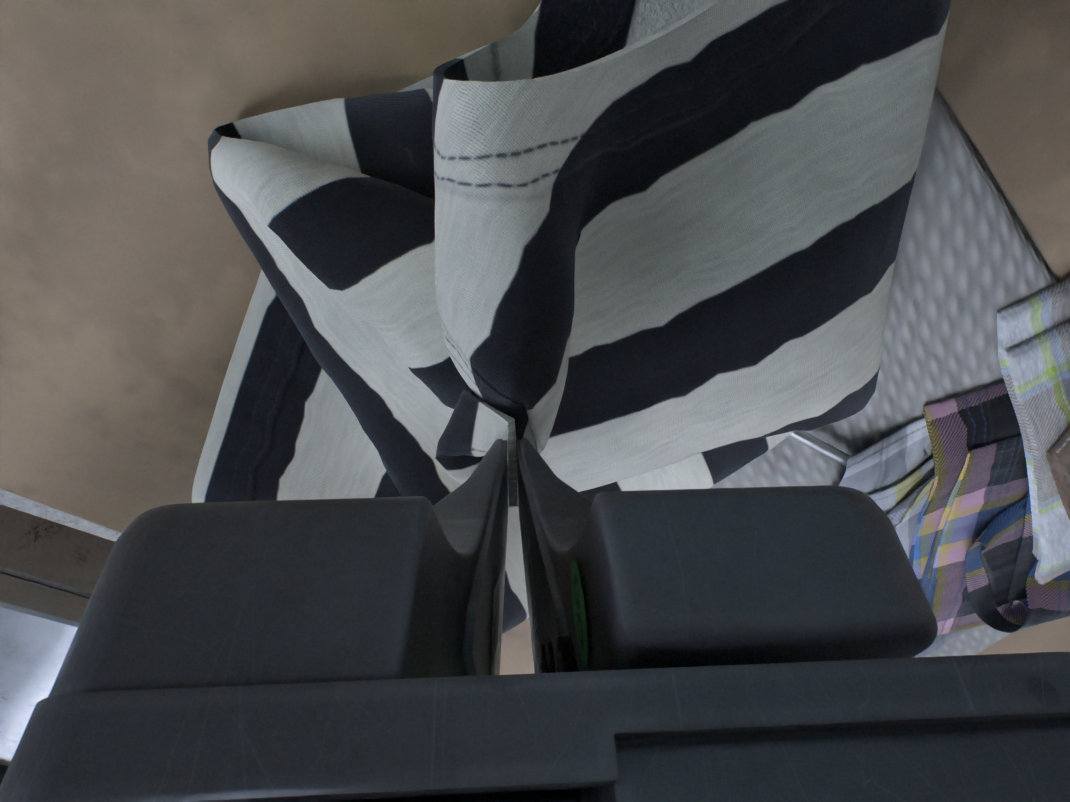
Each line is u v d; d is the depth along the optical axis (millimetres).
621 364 172
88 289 196
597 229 156
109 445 229
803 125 153
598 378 176
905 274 217
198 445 233
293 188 143
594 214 154
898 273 217
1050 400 237
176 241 190
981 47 181
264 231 170
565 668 57
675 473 229
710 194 154
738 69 144
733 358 168
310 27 163
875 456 253
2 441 224
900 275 217
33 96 166
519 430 156
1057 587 295
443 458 174
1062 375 234
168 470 238
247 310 199
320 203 143
